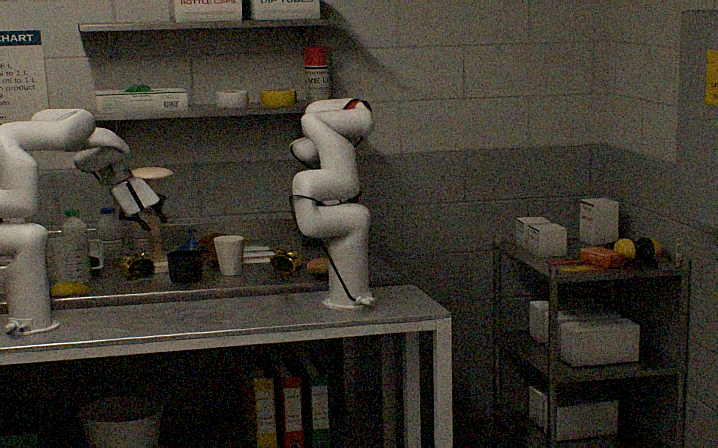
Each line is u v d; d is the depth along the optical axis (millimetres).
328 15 3781
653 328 3854
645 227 3845
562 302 3934
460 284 4091
